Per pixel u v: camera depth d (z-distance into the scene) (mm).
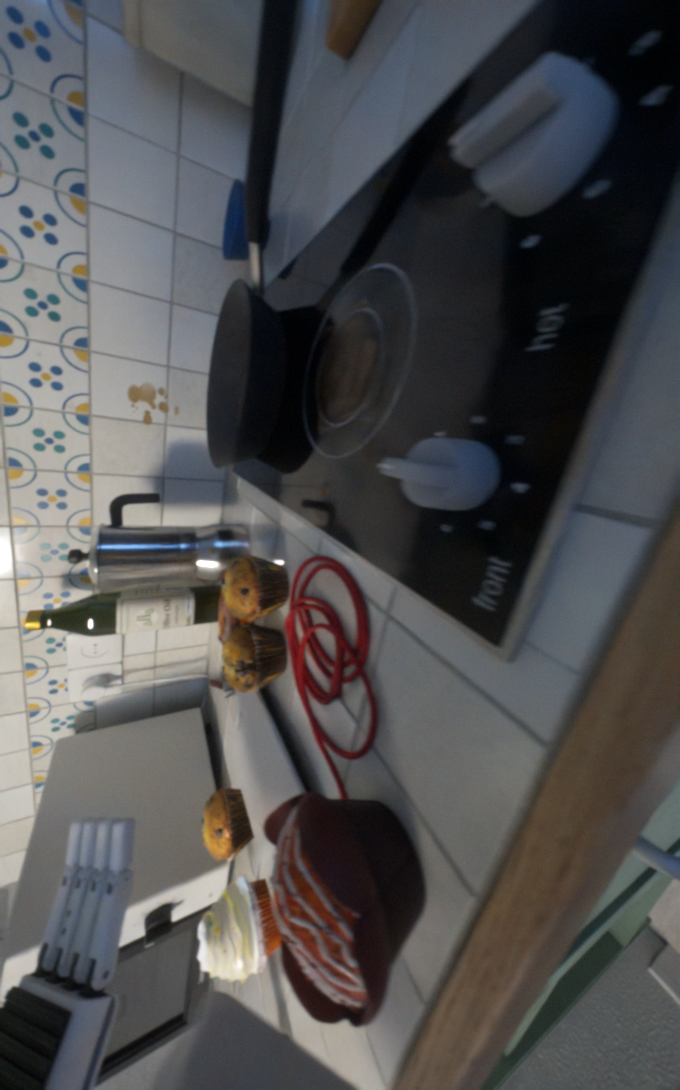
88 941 230
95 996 210
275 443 382
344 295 256
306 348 315
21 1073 190
